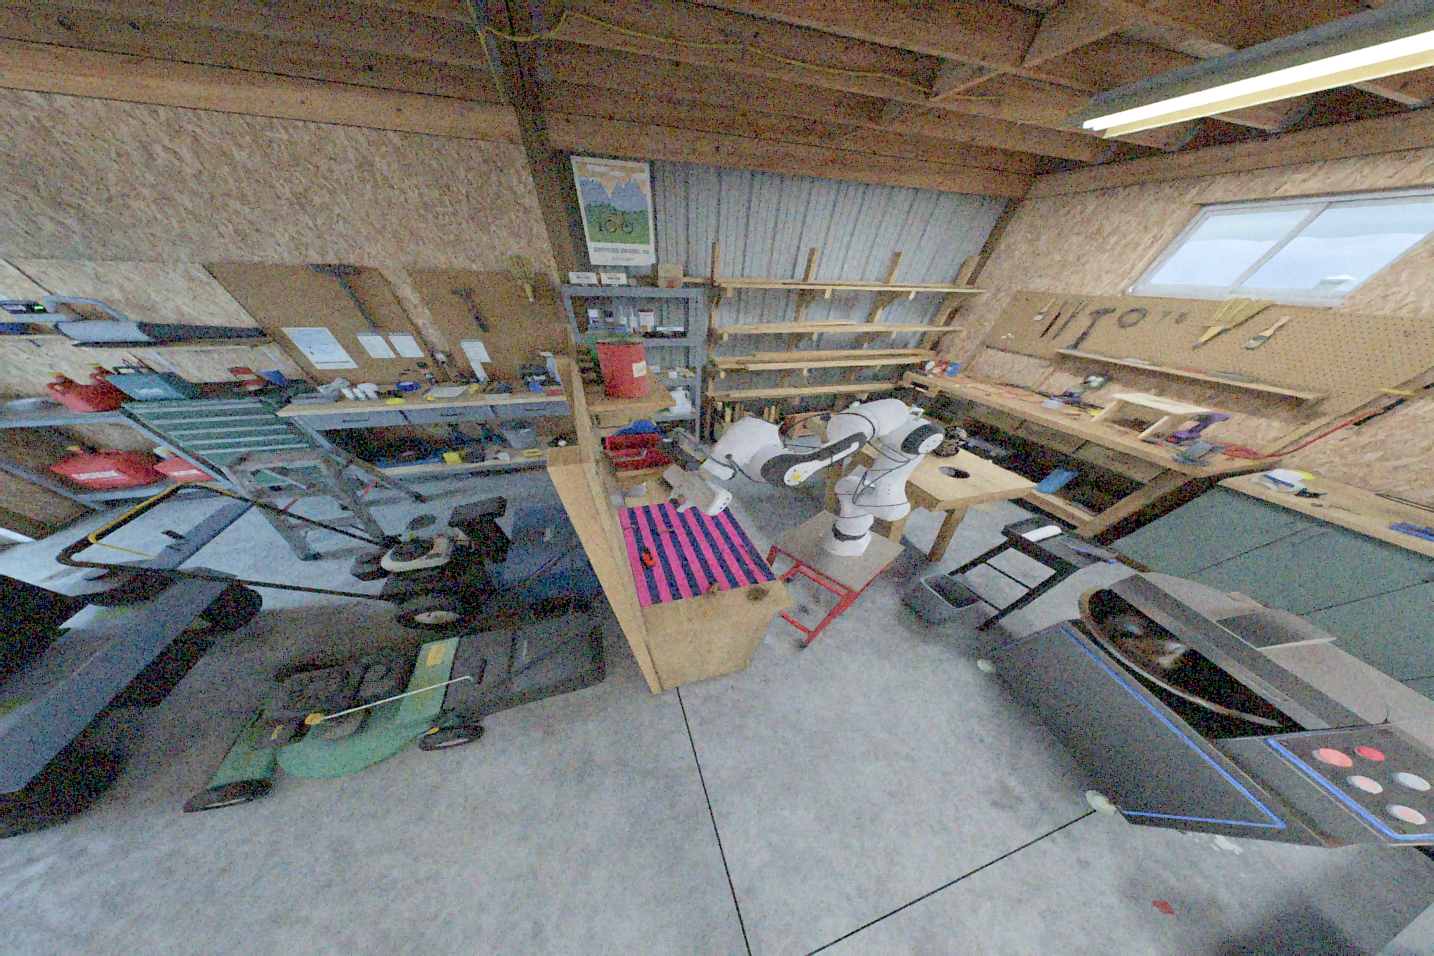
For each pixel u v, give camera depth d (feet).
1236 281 6.611
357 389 7.338
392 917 3.212
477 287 7.444
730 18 4.106
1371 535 4.822
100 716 4.020
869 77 4.782
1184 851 3.747
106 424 7.704
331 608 5.968
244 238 6.112
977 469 5.957
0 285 5.807
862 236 9.046
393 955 3.038
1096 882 3.535
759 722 4.680
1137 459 6.755
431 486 9.204
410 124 5.623
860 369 11.505
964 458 6.297
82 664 3.601
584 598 5.796
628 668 5.247
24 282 5.847
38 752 3.168
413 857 3.535
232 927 3.137
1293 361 6.000
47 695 3.349
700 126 6.476
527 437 9.642
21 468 6.930
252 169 5.568
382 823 3.739
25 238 5.526
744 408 12.594
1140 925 3.308
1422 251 4.970
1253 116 5.344
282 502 8.425
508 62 4.478
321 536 7.464
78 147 5.034
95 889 3.297
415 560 4.889
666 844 3.670
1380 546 4.820
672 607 3.176
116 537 7.249
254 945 3.060
